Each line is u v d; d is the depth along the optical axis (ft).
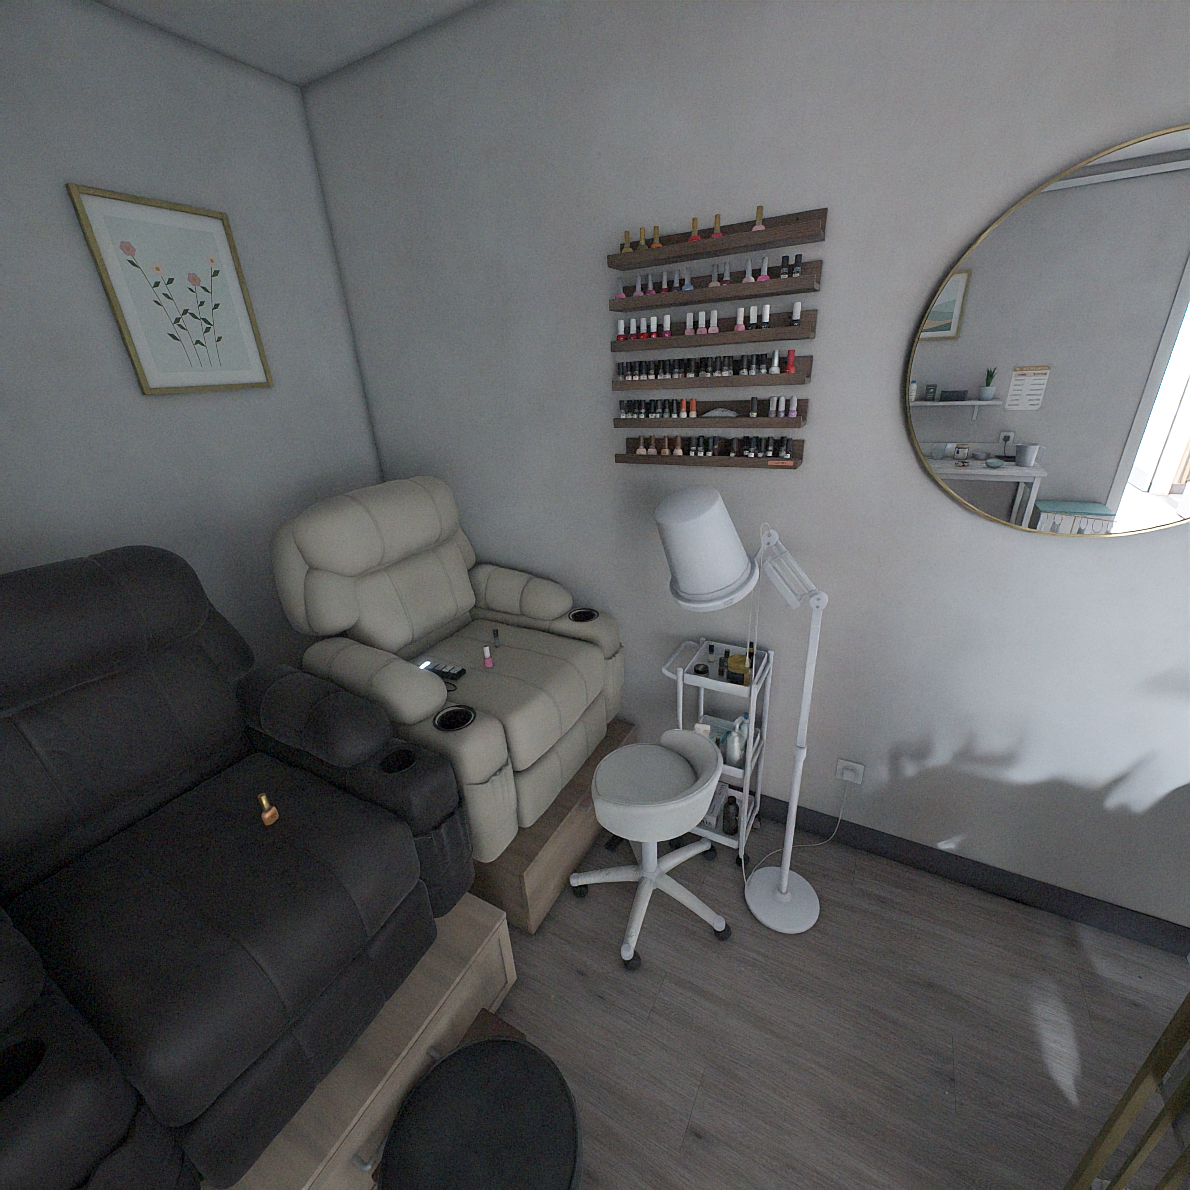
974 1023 4.830
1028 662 4.948
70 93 4.733
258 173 6.115
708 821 6.590
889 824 6.269
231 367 6.137
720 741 6.452
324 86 6.194
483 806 4.743
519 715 5.068
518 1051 3.388
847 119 4.146
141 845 3.778
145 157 5.238
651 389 5.355
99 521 5.350
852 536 5.272
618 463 6.199
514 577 6.897
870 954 5.431
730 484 5.661
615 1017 5.032
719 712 6.836
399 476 8.028
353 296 7.155
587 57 4.825
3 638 3.239
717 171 4.677
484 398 6.758
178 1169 2.837
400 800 4.009
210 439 6.097
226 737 4.413
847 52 4.006
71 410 5.048
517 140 5.387
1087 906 5.506
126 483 5.492
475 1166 2.890
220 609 6.465
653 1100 4.450
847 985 5.177
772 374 4.776
